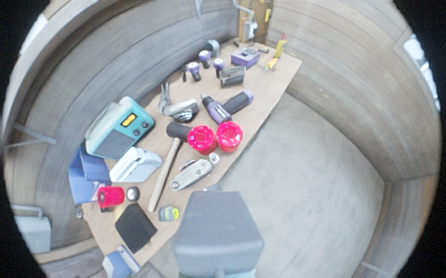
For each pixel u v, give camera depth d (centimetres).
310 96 126.2
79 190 22.1
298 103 143.9
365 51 36.1
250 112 38.9
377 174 85.6
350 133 107.9
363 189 84.6
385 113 48.5
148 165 29.0
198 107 40.1
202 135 27.8
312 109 138.8
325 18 43.6
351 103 83.5
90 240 43.2
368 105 64.9
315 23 54.3
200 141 27.3
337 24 39.8
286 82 44.6
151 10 22.1
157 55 39.1
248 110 39.3
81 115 24.8
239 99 35.0
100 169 29.5
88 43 14.0
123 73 32.0
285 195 100.9
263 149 121.8
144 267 66.6
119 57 26.6
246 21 48.3
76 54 12.6
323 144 117.3
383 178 77.8
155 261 78.1
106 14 12.0
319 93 112.2
